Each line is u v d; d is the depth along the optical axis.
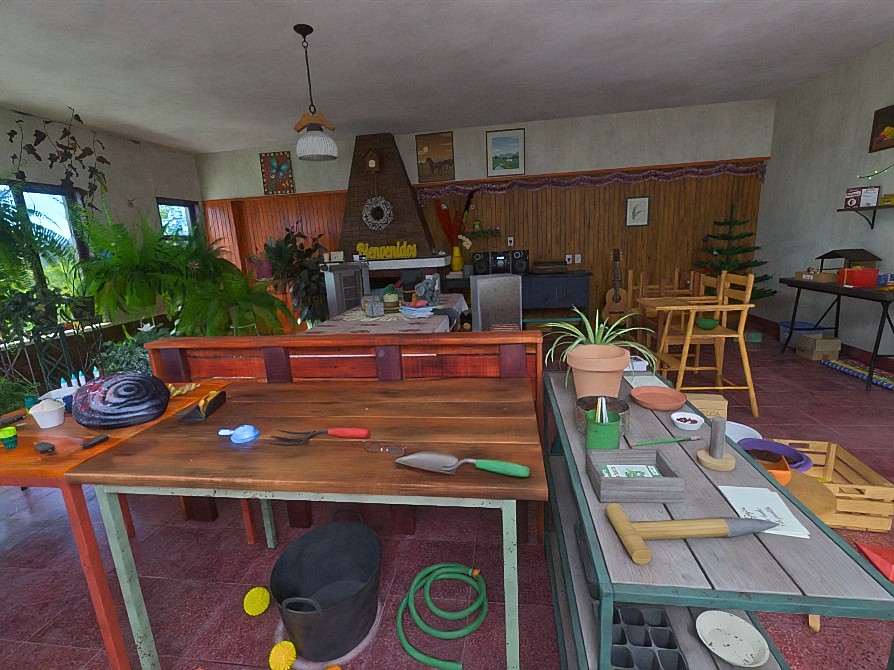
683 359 2.826
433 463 0.994
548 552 1.561
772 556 0.638
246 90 3.790
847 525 1.750
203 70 3.327
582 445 0.994
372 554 1.565
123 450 1.179
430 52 3.238
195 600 1.585
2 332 2.951
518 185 5.594
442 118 5.003
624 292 5.404
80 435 1.288
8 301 2.455
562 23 2.907
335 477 0.978
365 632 1.383
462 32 2.954
